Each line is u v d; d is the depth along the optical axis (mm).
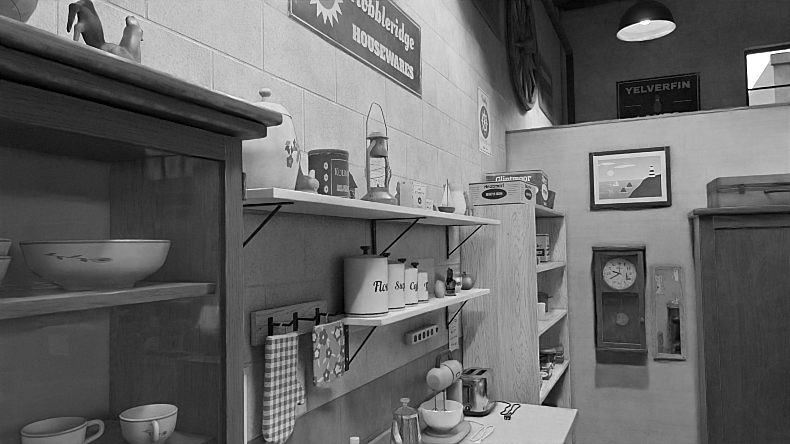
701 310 3288
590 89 6990
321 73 1884
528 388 2980
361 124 2134
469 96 3444
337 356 1780
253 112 953
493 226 3086
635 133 3896
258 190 1208
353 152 2069
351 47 2077
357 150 2098
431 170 2801
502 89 4237
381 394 2211
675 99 6579
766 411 3065
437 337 2799
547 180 3765
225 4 1463
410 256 2522
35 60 635
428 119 2787
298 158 1352
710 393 3172
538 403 2955
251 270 1522
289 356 1538
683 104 6542
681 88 6556
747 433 3099
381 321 1775
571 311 4038
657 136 3837
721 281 3173
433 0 2912
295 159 1336
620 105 6831
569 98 6761
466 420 2553
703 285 3203
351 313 1838
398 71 2464
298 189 1474
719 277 3178
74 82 679
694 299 3713
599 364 3948
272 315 1562
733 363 3137
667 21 5296
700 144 3726
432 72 2862
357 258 1832
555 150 4120
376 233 2219
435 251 2814
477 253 3120
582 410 3986
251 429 1500
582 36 7050
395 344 2346
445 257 2947
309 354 1762
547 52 6240
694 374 3699
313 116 1830
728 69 6367
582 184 4033
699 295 3393
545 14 6203
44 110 675
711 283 3187
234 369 963
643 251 3851
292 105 1724
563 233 4028
